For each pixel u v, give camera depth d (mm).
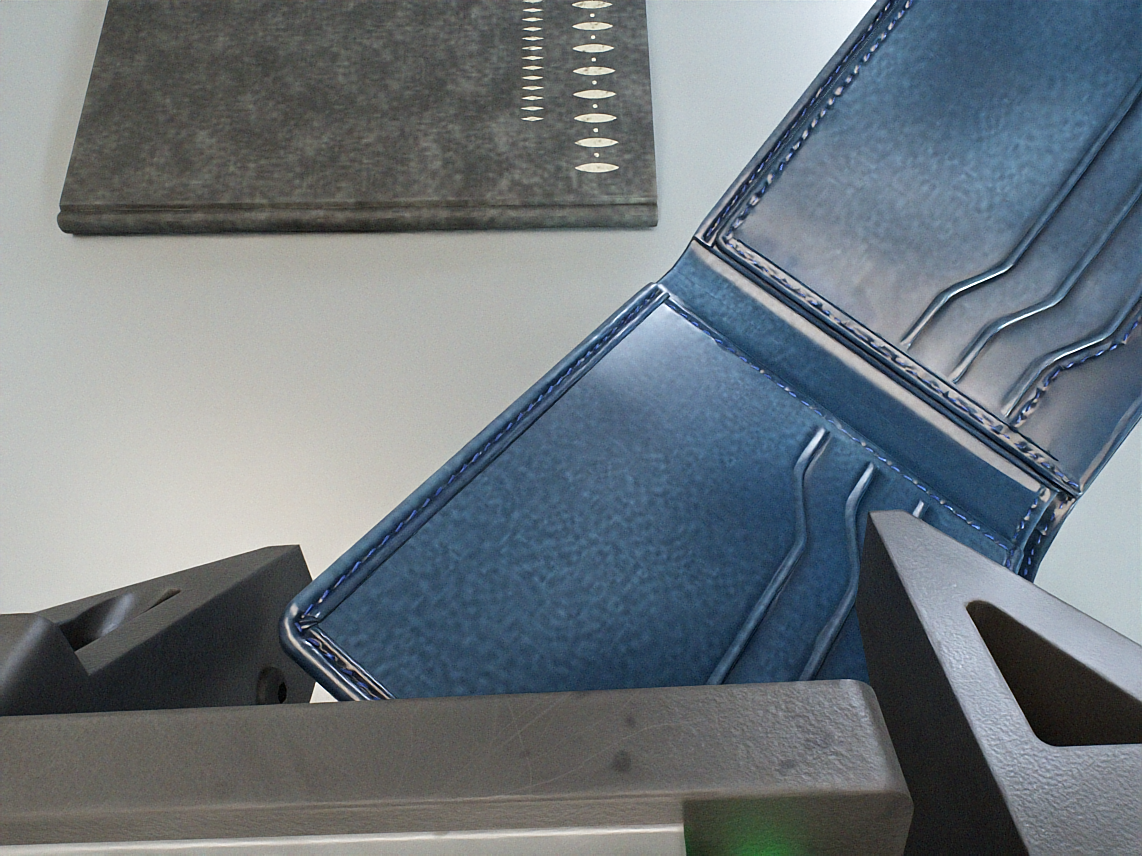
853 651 111
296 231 435
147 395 402
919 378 137
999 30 143
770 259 142
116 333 414
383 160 432
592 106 444
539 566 105
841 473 128
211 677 82
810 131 144
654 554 111
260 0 472
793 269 141
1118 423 132
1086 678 78
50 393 403
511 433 116
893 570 92
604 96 447
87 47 480
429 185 427
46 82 471
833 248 141
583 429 120
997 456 137
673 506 116
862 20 148
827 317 139
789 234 142
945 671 79
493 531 107
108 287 423
